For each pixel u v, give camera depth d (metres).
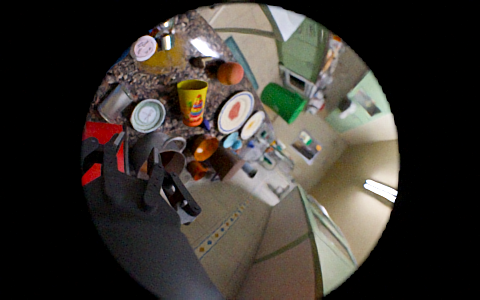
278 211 0.741
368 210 0.846
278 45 1.126
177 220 0.069
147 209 0.052
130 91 0.139
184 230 0.335
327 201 2.155
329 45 0.528
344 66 0.863
